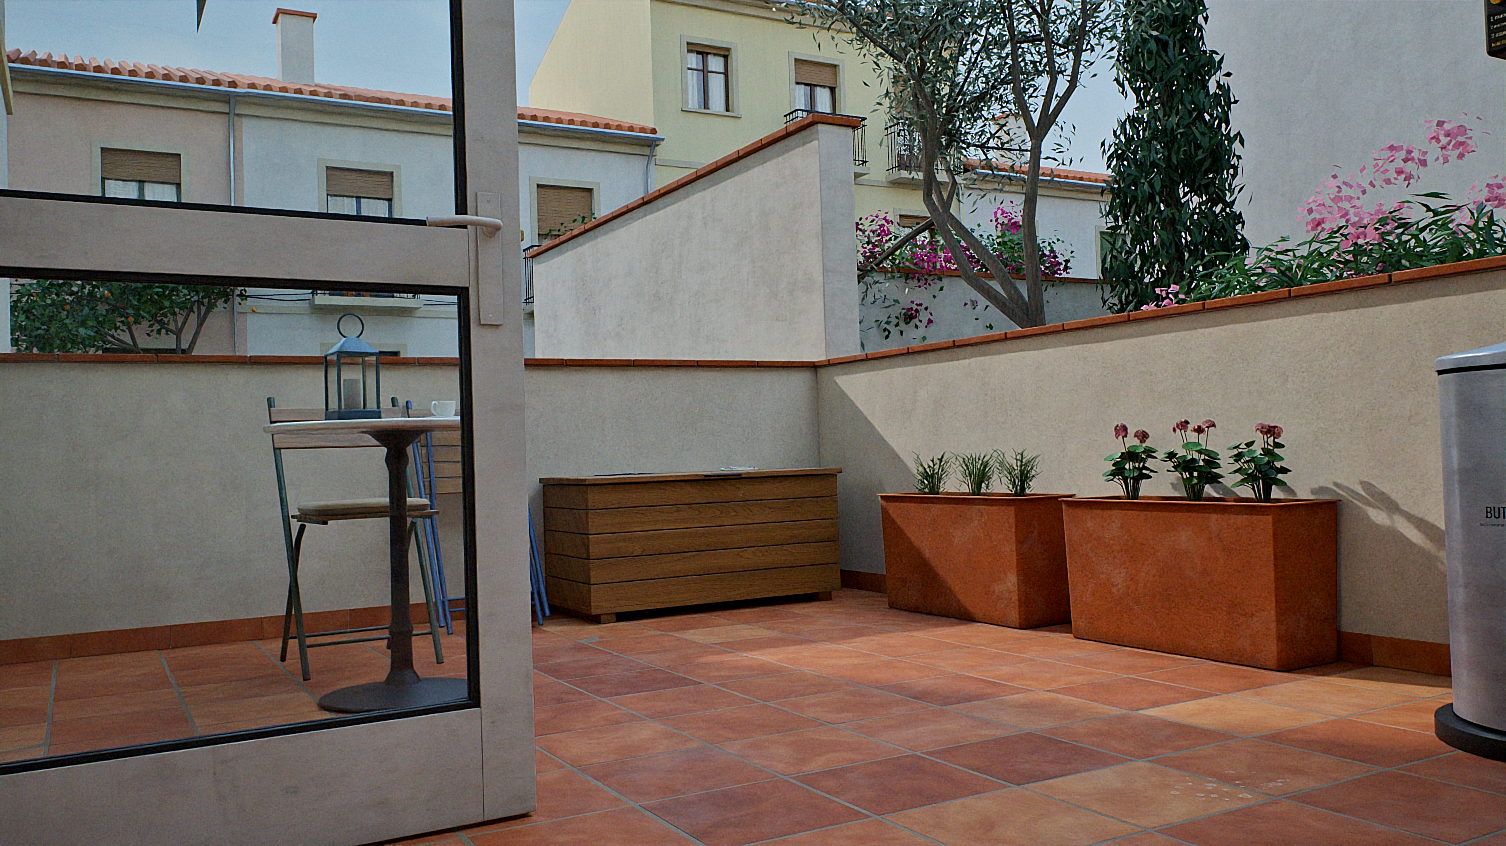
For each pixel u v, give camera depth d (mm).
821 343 5847
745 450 5406
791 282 6082
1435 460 3062
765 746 2549
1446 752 2326
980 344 4577
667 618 4597
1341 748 2381
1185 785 2162
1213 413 3657
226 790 1850
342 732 1942
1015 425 4428
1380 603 3198
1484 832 1858
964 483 4688
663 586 4609
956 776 2271
